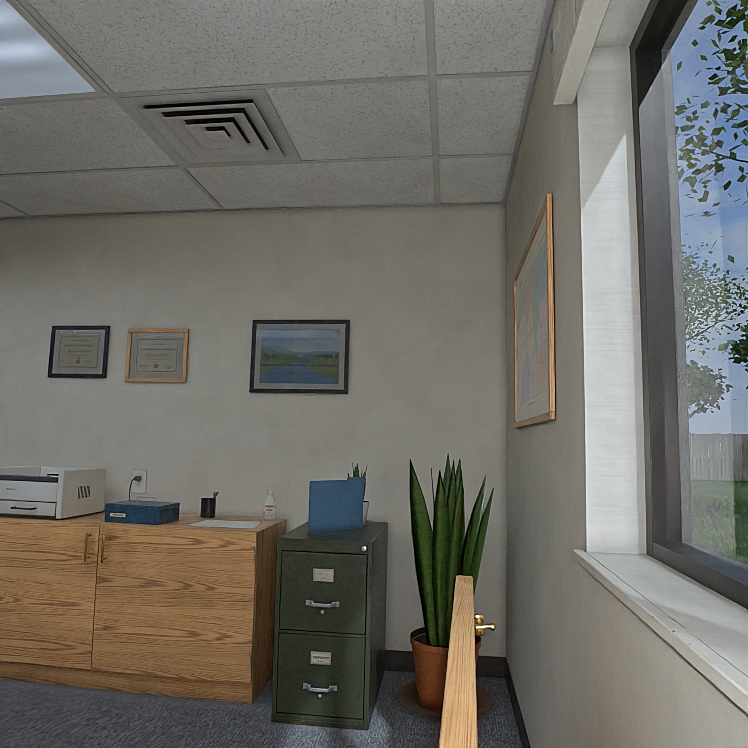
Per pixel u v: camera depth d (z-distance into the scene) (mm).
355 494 2809
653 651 859
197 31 1905
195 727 2343
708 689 674
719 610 825
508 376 3015
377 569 2628
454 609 1063
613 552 1281
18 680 2716
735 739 605
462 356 3155
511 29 1863
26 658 2698
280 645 2441
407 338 3202
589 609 1253
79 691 2634
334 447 3179
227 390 3288
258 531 2664
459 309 3187
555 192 1711
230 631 2602
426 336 3191
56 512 2813
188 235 3429
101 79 2172
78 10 1811
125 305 3423
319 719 2387
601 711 1137
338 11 1804
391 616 3039
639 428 1306
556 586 1634
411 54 2001
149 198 3267
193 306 3372
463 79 2134
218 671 2587
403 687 2747
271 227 3373
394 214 3295
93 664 2657
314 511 2666
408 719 2468
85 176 2998
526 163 2359
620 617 1028
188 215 3444
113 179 3030
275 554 2929
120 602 2677
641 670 910
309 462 3185
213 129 2518
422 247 3253
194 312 3367
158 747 2175
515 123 2419
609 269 1355
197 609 2631
